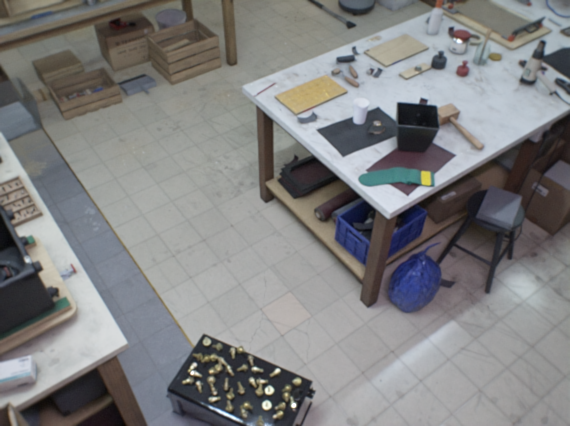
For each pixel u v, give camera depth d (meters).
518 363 2.729
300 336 2.807
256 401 2.330
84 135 3.884
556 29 3.348
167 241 3.227
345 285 3.031
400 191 2.356
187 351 2.739
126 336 2.792
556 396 2.615
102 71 4.212
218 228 3.304
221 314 2.889
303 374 2.665
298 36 4.888
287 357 2.725
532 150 2.980
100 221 3.327
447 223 3.096
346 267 2.963
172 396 2.385
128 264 3.106
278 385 2.381
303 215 3.119
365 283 2.822
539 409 2.569
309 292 2.994
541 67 3.021
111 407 2.197
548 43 3.232
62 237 1.977
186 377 2.399
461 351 2.768
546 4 3.525
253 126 3.993
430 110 2.535
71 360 1.648
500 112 2.758
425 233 3.041
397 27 3.334
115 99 4.113
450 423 2.515
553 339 2.825
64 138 3.857
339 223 2.875
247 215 3.382
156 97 4.215
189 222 3.333
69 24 3.524
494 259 2.878
